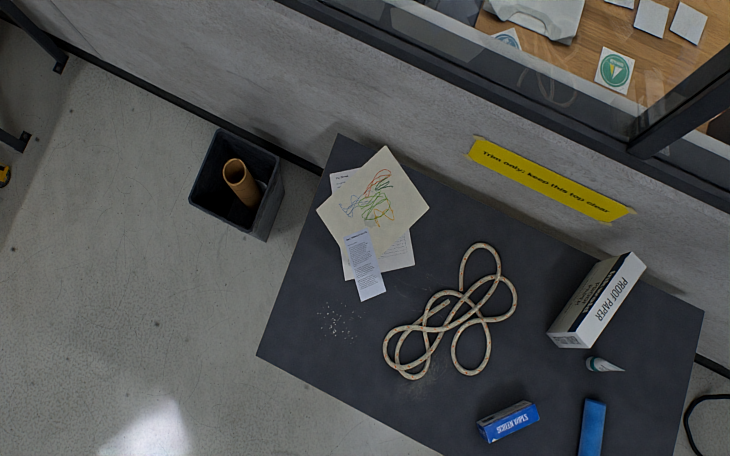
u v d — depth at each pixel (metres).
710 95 0.842
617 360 1.446
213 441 2.122
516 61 1.163
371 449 2.119
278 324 1.459
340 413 2.144
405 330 1.458
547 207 1.483
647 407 1.424
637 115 1.142
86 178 2.318
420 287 1.479
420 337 1.455
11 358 2.178
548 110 1.114
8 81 2.398
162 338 2.195
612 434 1.411
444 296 1.475
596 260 1.495
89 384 2.160
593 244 1.571
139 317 2.210
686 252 1.328
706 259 1.310
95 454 2.112
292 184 2.317
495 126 1.204
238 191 1.886
